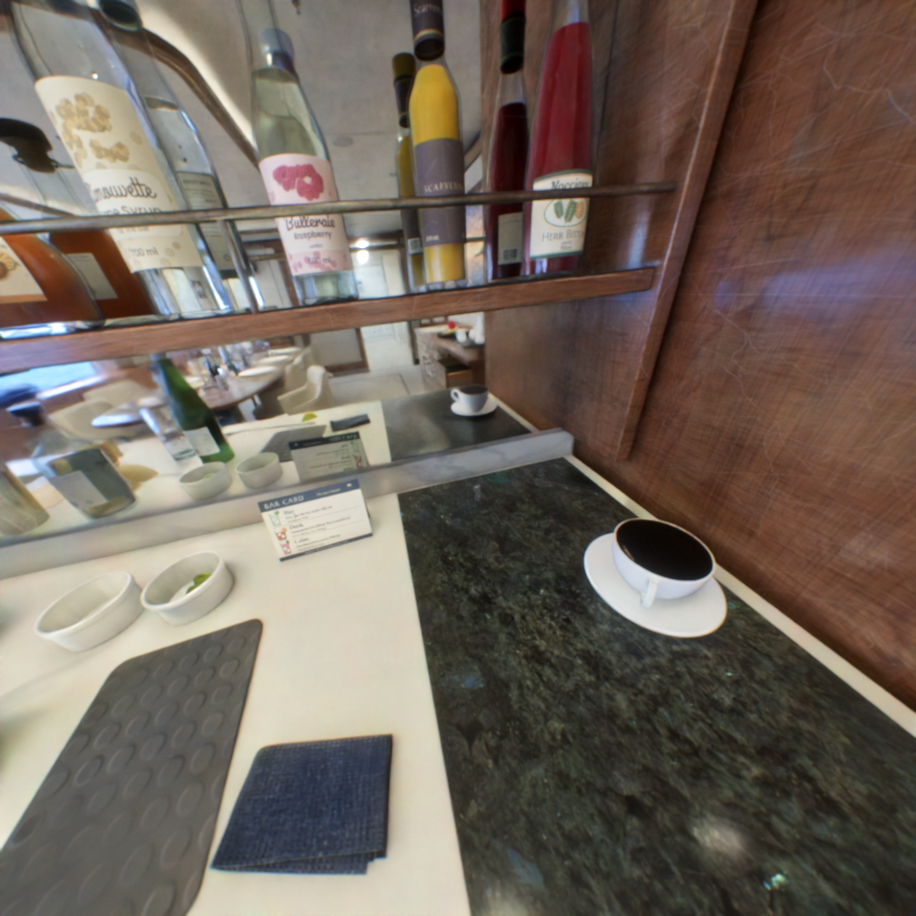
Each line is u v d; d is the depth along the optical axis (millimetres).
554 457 639
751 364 320
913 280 217
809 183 255
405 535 474
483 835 209
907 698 260
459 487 573
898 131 211
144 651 352
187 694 304
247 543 497
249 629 359
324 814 218
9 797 252
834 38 229
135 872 208
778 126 266
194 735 273
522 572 393
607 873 191
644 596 317
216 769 251
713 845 196
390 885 196
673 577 292
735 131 295
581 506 493
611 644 307
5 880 211
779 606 340
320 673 312
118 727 284
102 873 209
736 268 316
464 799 224
